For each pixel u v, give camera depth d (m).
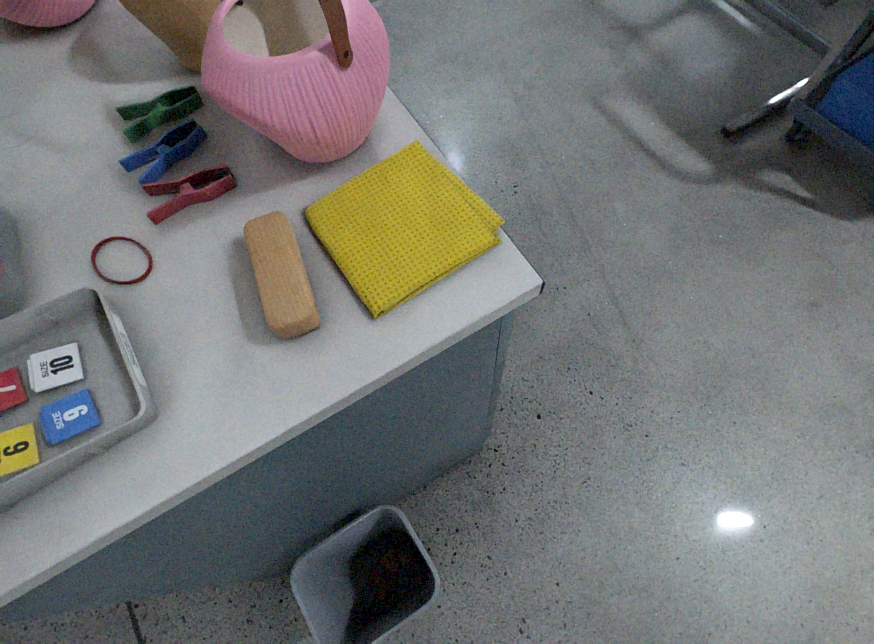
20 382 0.489
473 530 1.207
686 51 1.790
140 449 0.461
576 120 1.695
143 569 0.586
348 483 0.789
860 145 1.356
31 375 0.479
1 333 0.485
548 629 1.114
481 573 1.168
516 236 1.528
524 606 1.135
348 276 0.508
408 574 1.175
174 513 0.492
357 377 0.476
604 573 1.150
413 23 1.946
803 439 1.238
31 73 0.680
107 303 0.501
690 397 1.298
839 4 1.831
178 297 0.524
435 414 0.725
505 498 1.231
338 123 0.492
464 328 0.491
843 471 1.202
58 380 0.481
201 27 0.589
